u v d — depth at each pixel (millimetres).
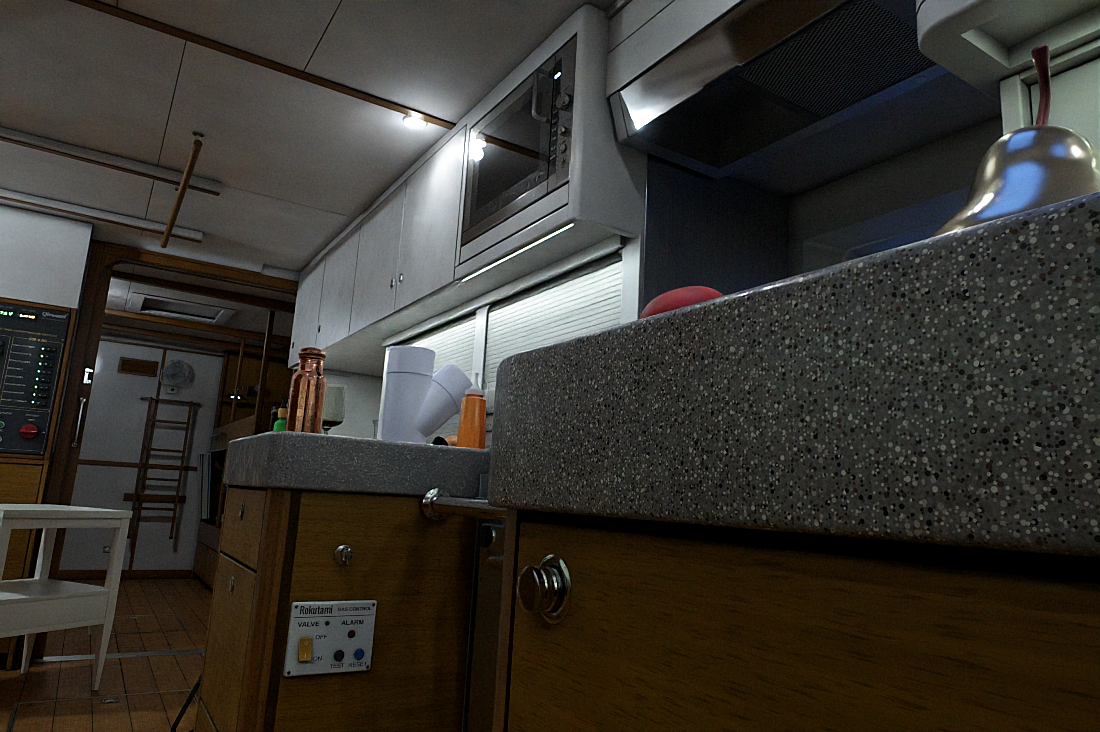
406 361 1767
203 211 3318
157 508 6227
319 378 1504
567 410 406
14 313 3331
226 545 1562
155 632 4091
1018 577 215
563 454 402
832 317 265
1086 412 193
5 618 2619
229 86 2256
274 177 2907
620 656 360
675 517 321
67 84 2297
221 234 3614
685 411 324
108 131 2596
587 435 386
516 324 2267
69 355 3486
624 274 1803
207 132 2562
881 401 244
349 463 1321
